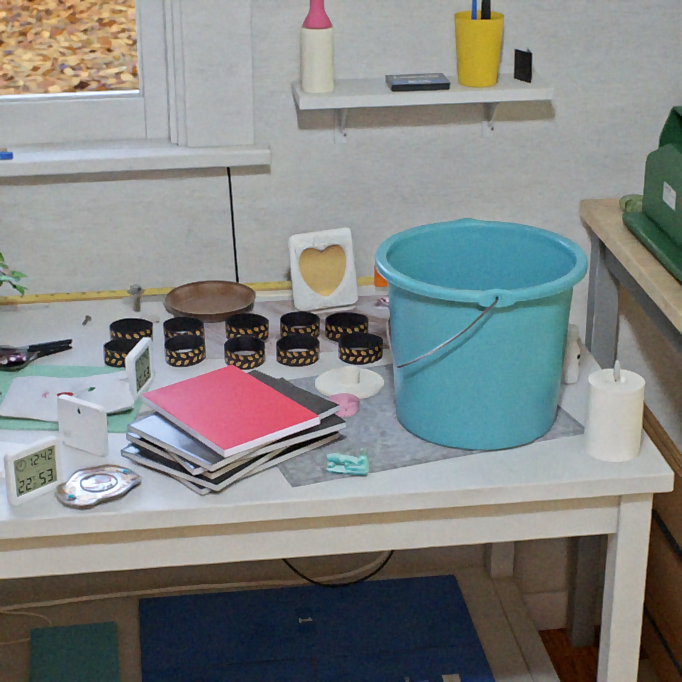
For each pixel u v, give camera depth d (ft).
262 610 9.249
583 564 9.666
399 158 8.736
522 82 8.431
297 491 6.634
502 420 6.865
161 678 8.638
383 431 7.110
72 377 7.654
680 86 8.793
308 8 8.339
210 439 6.657
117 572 9.530
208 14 8.217
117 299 8.607
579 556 9.638
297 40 8.398
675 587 8.736
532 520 6.857
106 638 8.981
